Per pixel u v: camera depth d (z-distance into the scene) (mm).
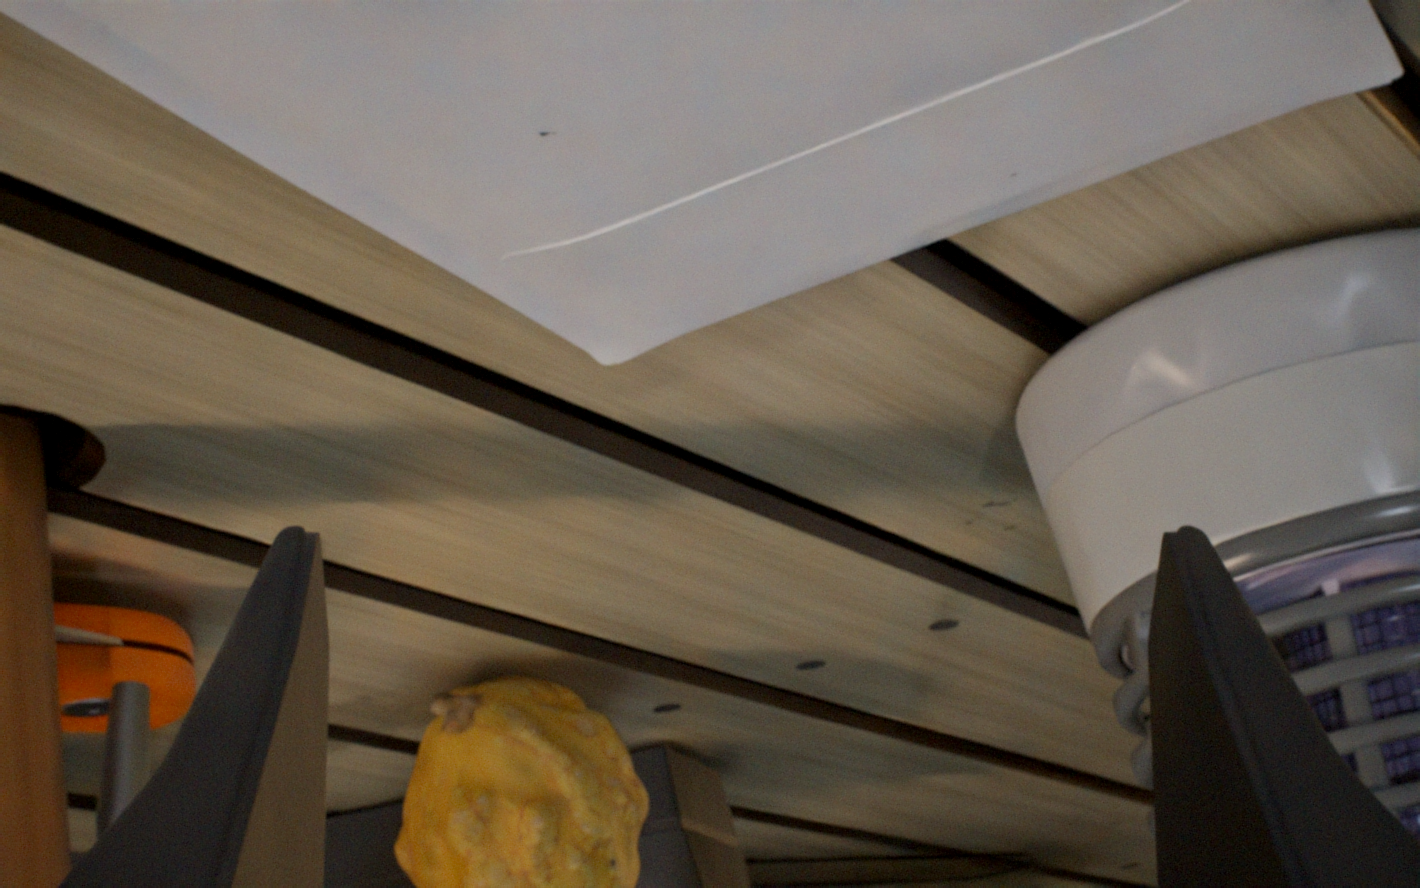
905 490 560
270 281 427
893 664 694
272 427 470
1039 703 763
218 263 417
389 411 472
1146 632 470
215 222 391
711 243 389
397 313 433
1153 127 379
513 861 616
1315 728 171
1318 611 443
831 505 562
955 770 832
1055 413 487
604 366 468
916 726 784
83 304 409
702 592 606
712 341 465
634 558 574
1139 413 467
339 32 315
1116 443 471
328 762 705
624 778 638
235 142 342
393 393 464
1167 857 189
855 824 889
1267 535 449
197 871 158
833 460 535
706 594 608
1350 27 367
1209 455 456
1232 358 456
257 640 177
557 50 328
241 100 332
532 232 378
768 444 520
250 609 180
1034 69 355
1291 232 456
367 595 572
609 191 368
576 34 325
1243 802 169
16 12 304
